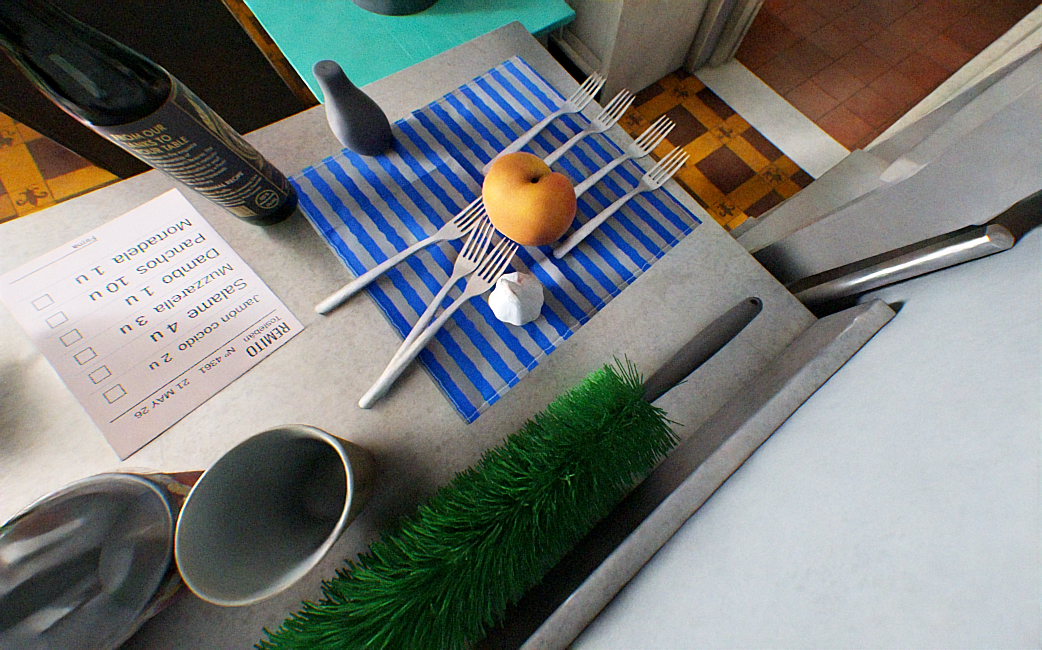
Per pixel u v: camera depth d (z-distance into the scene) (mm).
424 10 574
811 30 1791
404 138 382
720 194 1432
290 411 285
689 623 154
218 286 315
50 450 269
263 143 369
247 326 305
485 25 572
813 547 145
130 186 344
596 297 332
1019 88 283
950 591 104
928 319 241
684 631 153
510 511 209
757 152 1516
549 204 280
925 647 98
